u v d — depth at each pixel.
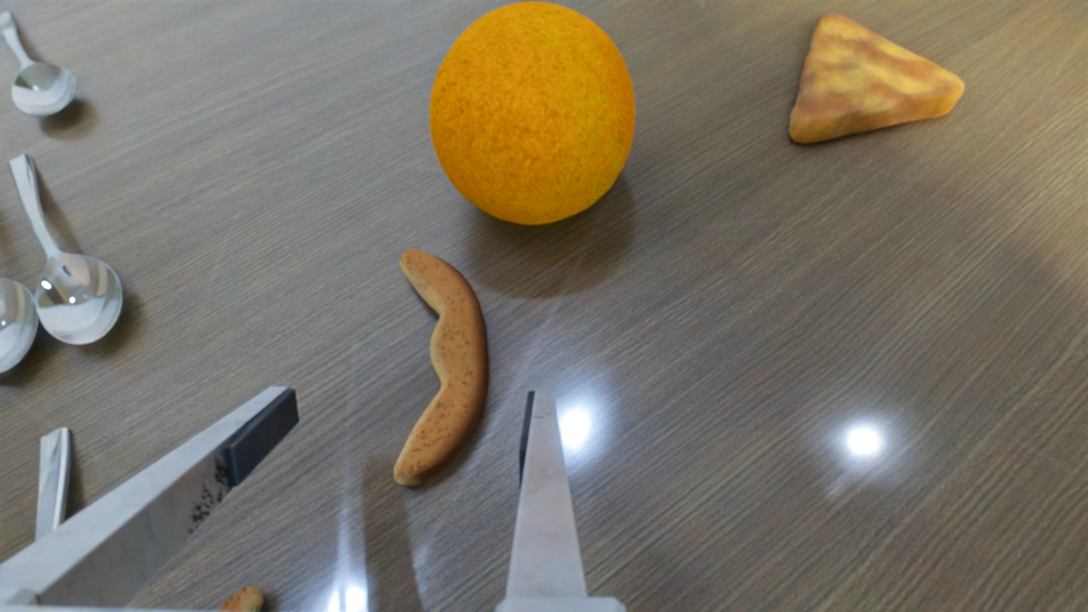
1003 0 0.317
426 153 0.266
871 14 0.313
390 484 0.185
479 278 0.227
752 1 0.323
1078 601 0.160
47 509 0.176
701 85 0.285
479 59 0.186
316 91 0.294
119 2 0.350
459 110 0.189
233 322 0.220
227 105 0.291
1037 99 0.272
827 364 0.202
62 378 0.210
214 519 0.181
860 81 0.261
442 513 0.180
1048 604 0.160
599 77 0.191
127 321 0.222
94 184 0.264
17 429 0.200
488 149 0.188
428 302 0.215
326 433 0.195
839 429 0.189
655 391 0.199
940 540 0.170
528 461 0.121
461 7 0.330
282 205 0.252
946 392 0.195
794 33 0.306
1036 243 0.227
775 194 0.245
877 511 0.175
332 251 0.237
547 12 0.195
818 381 0.199
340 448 0.192
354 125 0.279
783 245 0.231
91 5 0.350
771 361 0.204
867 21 0.310
